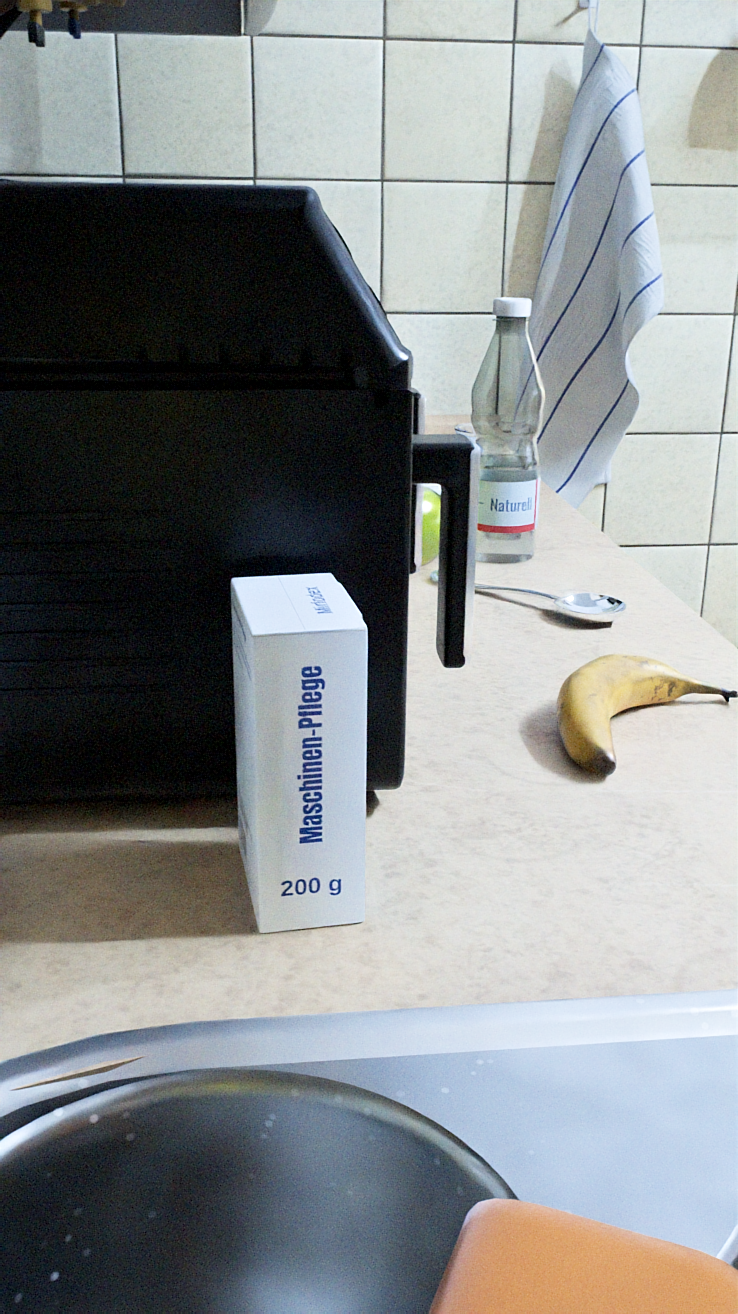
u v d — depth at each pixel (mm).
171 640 565
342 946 508
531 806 630
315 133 1466
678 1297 342
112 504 540
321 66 1441
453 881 558
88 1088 430
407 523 559
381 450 545
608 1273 350
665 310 1588
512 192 1515
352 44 1436
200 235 505
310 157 1475
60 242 500
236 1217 452
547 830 606
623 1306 340
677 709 756
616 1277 349
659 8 1460
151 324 515
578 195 1475
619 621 919
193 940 511
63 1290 430
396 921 526
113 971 489
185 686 574
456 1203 406
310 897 514
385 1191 432
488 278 1548
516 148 1497
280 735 485
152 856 577
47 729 573
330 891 515
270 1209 451
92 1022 458
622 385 1544
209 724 582
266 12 1117
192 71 1427
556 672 815
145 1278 448
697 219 1551
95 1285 438
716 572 1725
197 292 512
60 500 536
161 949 504
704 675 813
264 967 493
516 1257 356
